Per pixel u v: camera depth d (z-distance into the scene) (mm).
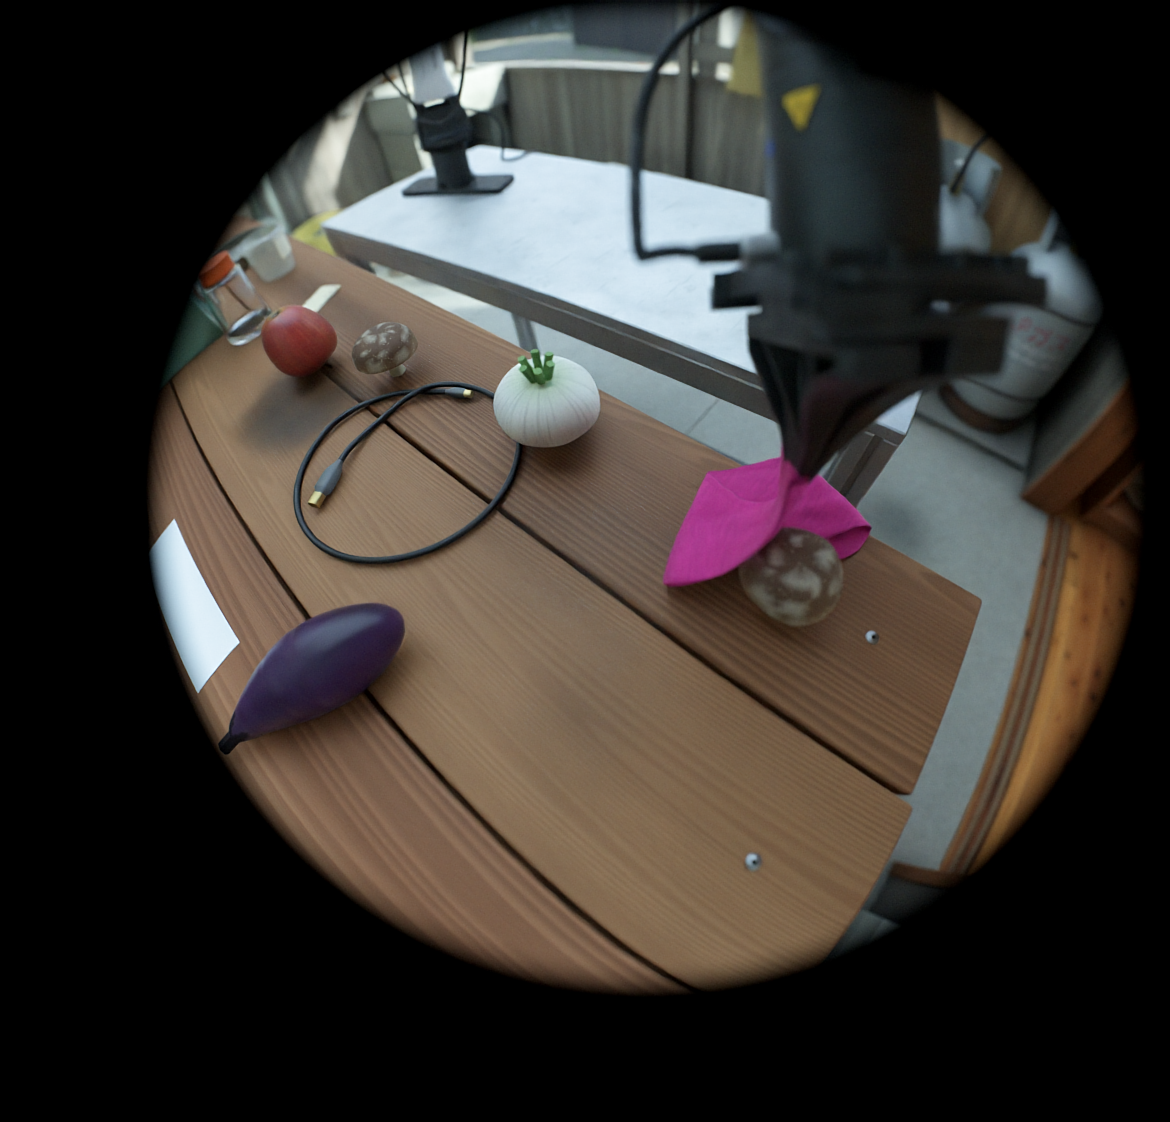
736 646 249
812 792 206
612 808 205
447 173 654
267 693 194
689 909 179
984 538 1166
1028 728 877
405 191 685
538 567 279
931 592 264
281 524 300
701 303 473
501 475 321
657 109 1600
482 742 222
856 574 272
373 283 486
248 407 374
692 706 232
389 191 719
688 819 202
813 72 102
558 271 518
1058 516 1198
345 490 316
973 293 105
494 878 186
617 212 610
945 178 1101
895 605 260
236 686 233
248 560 283
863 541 283
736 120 1466
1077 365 1238
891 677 236
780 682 237
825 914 174
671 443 335
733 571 275
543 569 278
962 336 104
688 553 259
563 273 515
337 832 193
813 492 294
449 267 555
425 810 203
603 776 213
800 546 234
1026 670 956
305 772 209
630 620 259
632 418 350
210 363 421
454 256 552
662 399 1488
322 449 340
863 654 244
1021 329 1067
